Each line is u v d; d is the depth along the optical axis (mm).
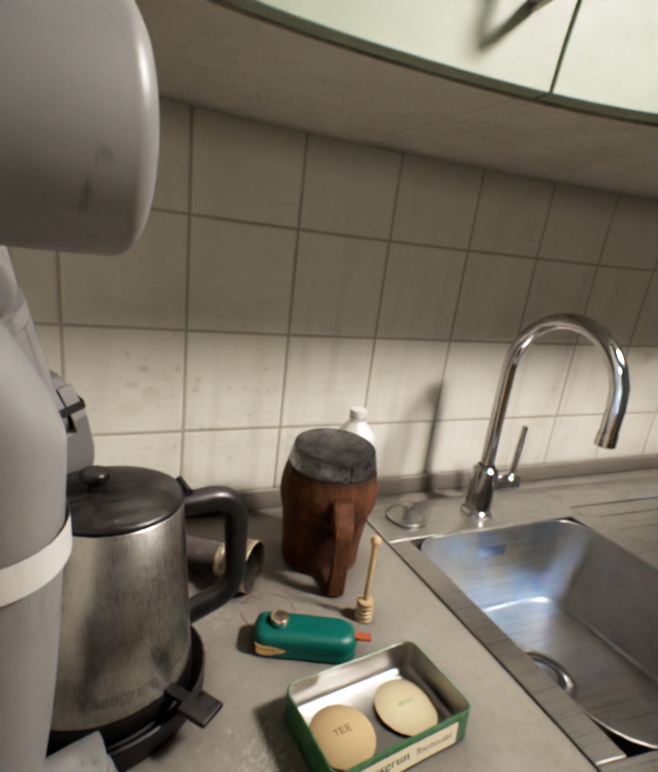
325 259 763
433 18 399
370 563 604
